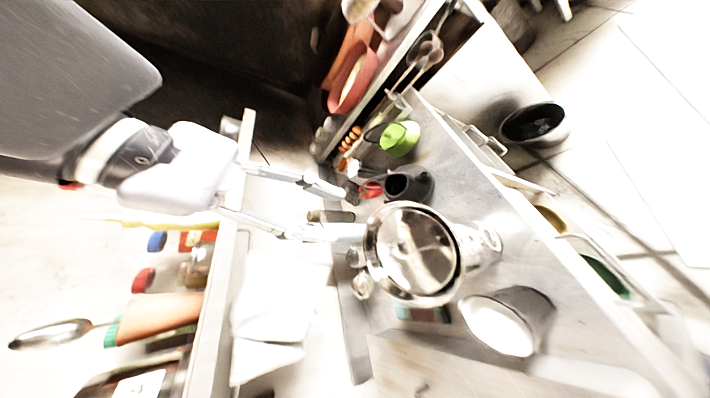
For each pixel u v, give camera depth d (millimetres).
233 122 566
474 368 289
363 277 608
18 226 414
